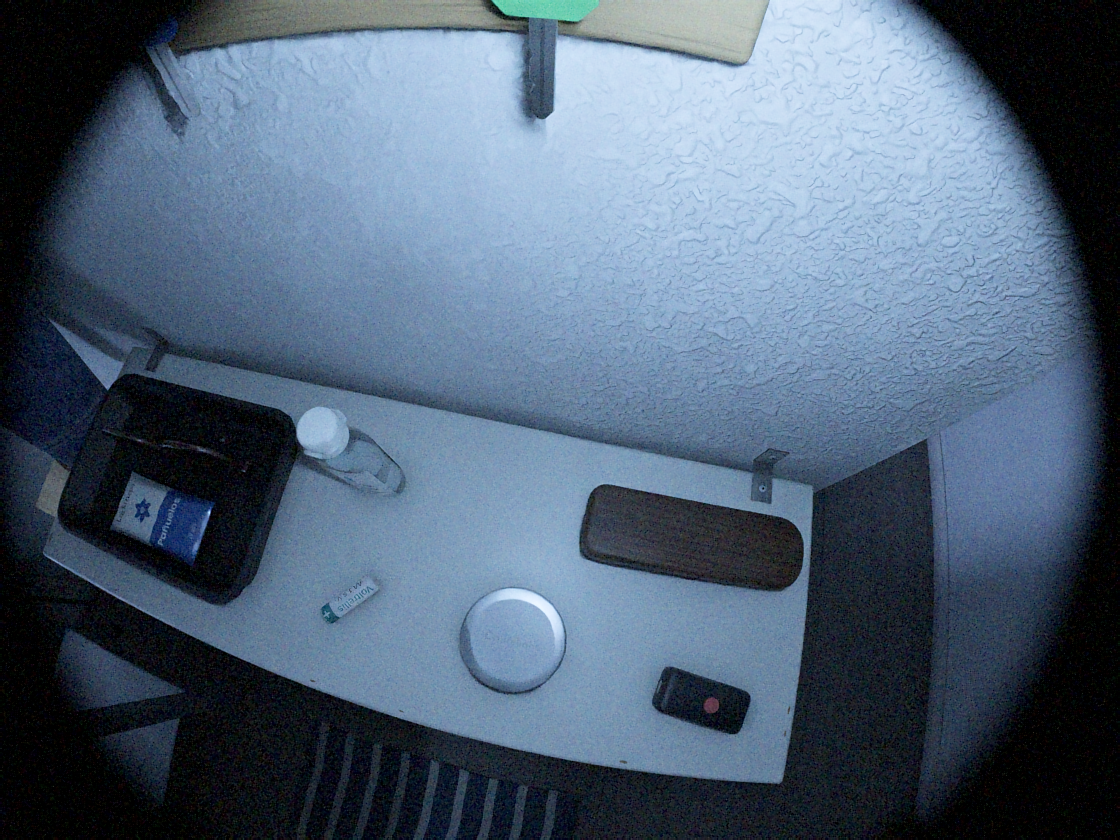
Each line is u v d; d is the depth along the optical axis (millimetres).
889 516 1355
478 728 285
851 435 282
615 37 93
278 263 236
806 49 92
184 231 218
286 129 148
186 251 237
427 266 219
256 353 374
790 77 100
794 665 300
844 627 1227
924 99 92
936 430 247
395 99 132
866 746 1086
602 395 312
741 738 281
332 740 1096
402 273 228
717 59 102
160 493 318
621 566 328
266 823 990
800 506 345
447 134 144
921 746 1072
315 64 121
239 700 1104
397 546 331
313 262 231
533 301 229
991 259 128
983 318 154
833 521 1352
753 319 202
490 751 1109
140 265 261
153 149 160
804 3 82
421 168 160
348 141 152
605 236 177
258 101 136
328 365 365
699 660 303
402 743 1108
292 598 314
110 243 238
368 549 330
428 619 312
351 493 345
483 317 253
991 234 120
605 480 352
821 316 187
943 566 1240
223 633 301
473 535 336
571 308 228
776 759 274
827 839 986
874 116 102
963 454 1261
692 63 105
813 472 356
